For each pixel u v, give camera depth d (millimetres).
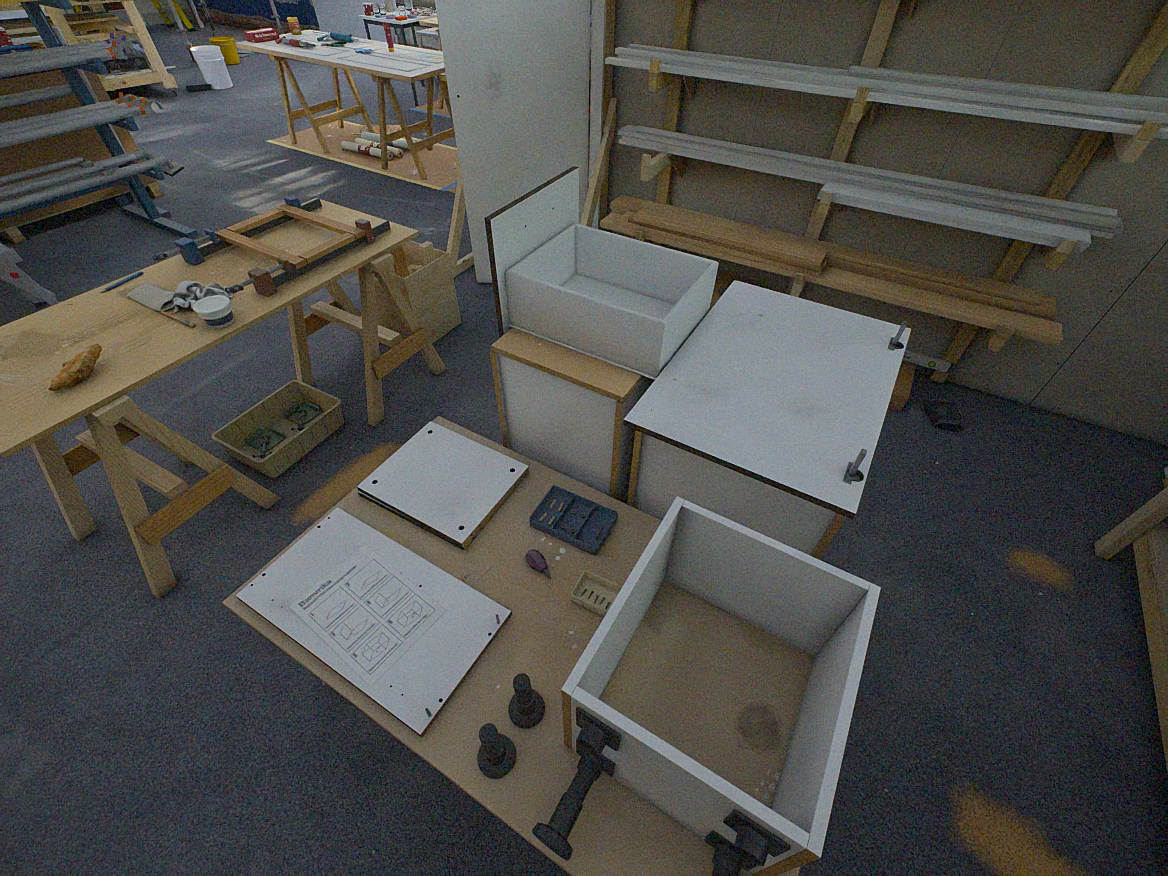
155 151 4881
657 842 947
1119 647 1765
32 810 1436
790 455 1111
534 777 1014
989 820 1435
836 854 1379
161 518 1742
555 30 2439
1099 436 2442
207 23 9136
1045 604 1866
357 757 1520
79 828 1409
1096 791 1485
